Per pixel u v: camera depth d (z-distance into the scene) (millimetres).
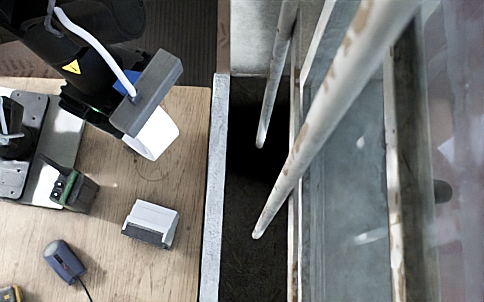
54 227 834
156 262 821
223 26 1823
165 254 825
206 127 890
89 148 873
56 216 839
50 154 857
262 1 512
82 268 804
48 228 833
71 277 794
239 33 578
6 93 886
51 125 872
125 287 809
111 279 812
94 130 883
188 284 813
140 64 506
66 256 798
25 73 1750
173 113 896
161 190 855
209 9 1836
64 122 874
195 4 1839
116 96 498
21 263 816
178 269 819
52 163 671
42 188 840
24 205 843
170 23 1816
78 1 379
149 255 824
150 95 458
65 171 718
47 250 802
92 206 845
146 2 1836
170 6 1835
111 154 871
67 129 870
